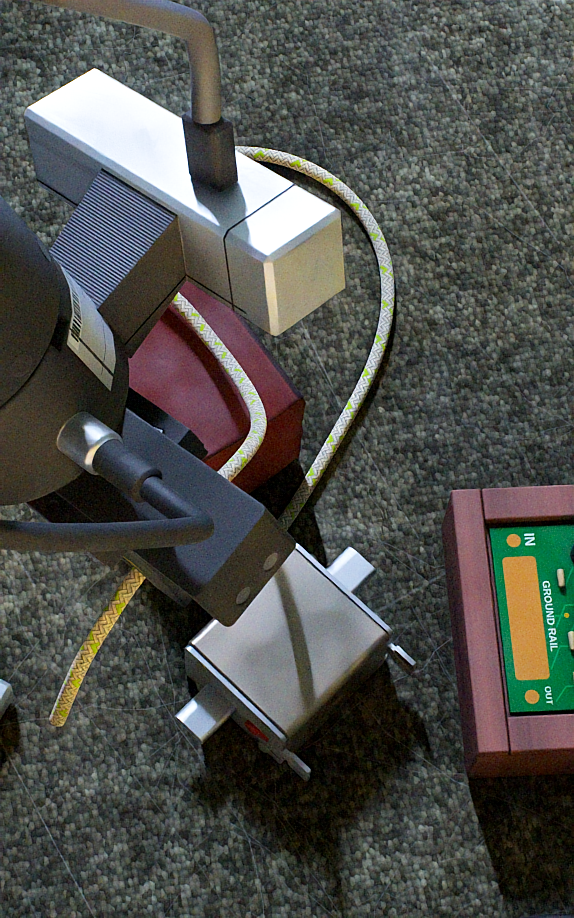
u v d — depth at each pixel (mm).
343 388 696
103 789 637
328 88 745
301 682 622
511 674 623
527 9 761
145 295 479
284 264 457
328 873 628
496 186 730
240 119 738
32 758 640
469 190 729
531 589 634
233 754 642
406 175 731
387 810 637
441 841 633
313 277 468
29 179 725
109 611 557
